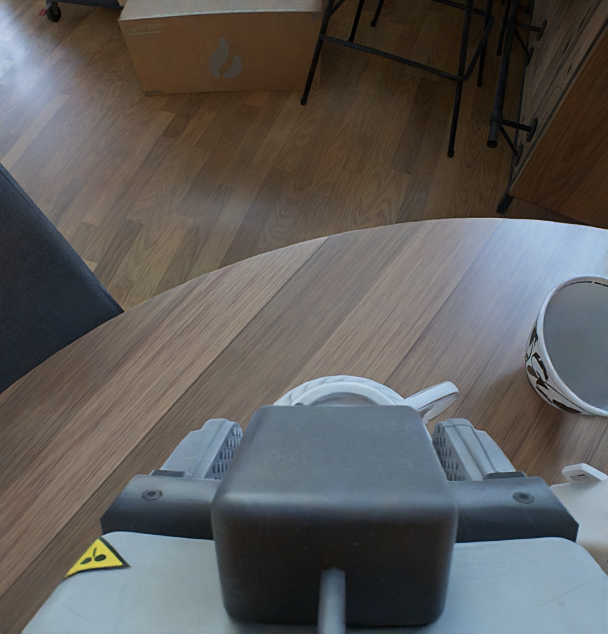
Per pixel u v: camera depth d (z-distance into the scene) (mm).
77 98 1471
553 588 59
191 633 55
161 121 1402
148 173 1312
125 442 263
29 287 354
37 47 1617
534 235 318
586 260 309
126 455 260
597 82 764
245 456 65
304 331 290
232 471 61
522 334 287
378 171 1301
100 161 1340
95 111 1437
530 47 1357
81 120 1422
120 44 1595
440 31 1600
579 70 773
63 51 1596
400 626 55
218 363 282
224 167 1313
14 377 381
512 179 1134
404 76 1479
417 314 294
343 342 287
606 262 309
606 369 255
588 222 1093
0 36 1662
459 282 303
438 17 1641
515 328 289
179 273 1174
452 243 315
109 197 1281
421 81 1469
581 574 61
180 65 1346
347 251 313
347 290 301
